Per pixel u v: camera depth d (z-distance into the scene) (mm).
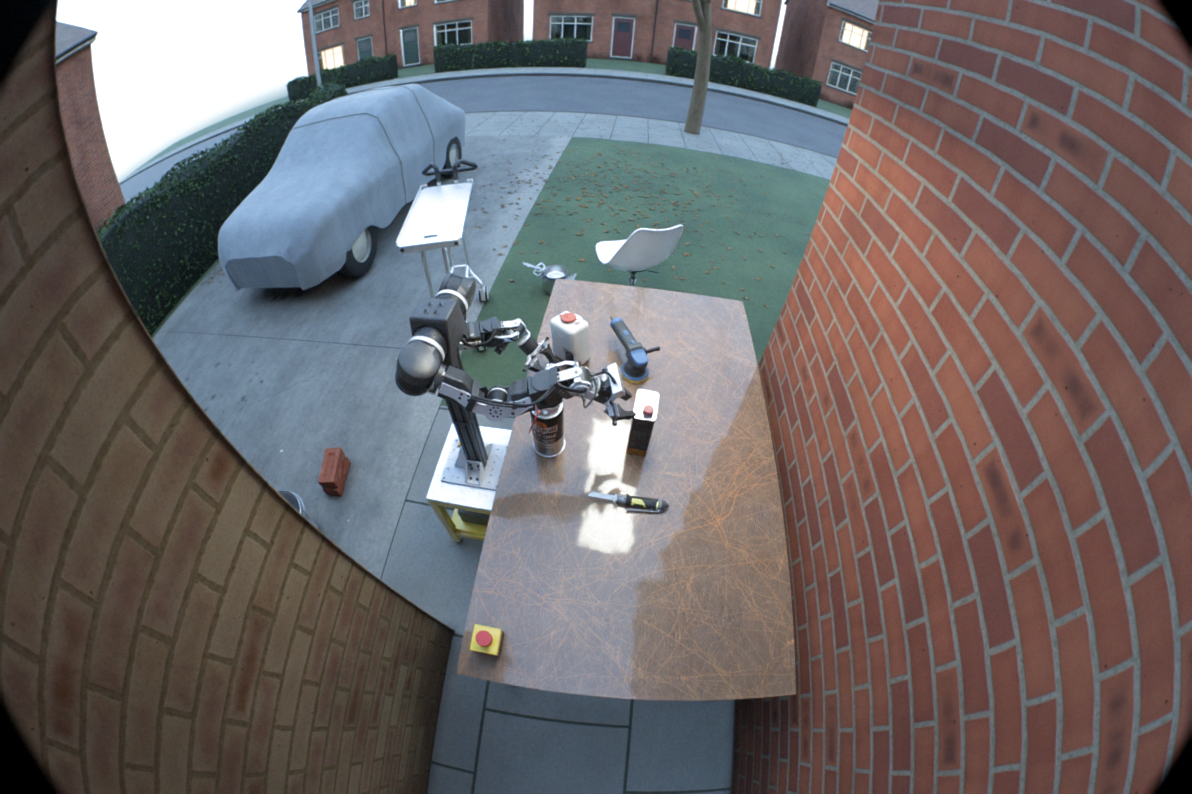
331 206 2514
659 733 1345
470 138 5769
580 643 943
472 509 1502
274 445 2055
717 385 1539
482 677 861
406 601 1119
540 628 961
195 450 387
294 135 2814
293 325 2746
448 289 1117
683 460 1321
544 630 958
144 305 2431
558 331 1457
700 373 1573
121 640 190
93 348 205
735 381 1559
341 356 2560
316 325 2754
